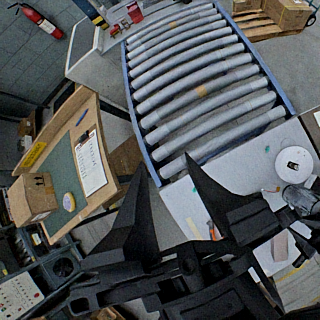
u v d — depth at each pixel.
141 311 0.808
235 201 0.077
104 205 0.763
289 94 1.496
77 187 0.301
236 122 1.354
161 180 0.460
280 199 0.497
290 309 1.314
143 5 0.394
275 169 0.500
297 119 0.532
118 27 0.330
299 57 1.574
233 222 0.064
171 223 1.142
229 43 0.518
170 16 0.438
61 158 0.271
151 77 0.434
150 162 0.413
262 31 1.365
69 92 0.781
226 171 0.464
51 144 0.245
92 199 0.329
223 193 0.087
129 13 0.304
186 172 1.221
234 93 0.489
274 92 0.520
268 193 0.489
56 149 0.259
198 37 0.468
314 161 0.535
